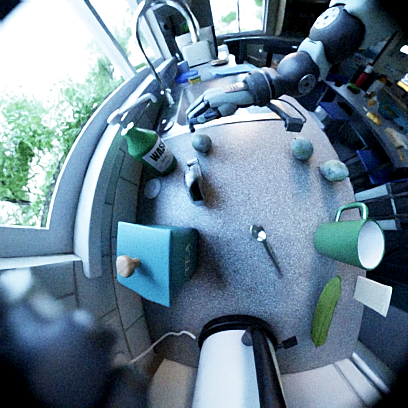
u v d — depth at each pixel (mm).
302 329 93
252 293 153
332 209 144
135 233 112
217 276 180
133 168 260
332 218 140
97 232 128
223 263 184
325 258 127
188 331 153
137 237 110
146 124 309
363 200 217
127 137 144
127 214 230
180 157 271
